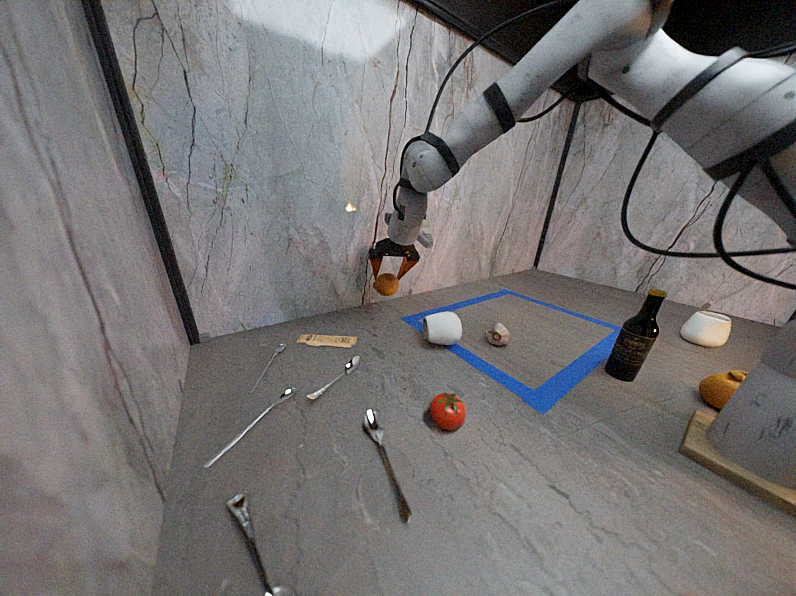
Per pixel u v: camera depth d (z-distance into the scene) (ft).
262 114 1.703
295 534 0.847
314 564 0.779
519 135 3.259
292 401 1.402
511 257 4.160
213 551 0.797
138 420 0.859
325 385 1.534
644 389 1.620
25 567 0.395
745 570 0.803
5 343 0.445
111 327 0.816
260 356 1.782
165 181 1.544
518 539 0.860
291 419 1.288
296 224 2.067
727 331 2.075
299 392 1.469
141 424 0.874
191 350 1.814
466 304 2.878
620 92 1.173
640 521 0.923
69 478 0.519
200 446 1.128
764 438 1.010
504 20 2.702
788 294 2.581
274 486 0.986
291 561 0.783
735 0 2.801
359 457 1.113
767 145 0.845
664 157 3.126
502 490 1.008
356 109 2.031
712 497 1.011
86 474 0.569
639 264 3.503
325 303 2.468
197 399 1.385
